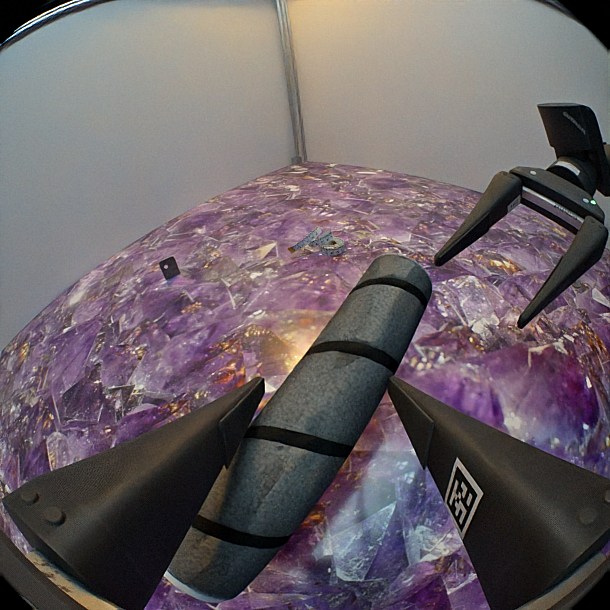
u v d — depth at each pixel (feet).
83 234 1.675
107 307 1.421
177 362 1.066
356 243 1.591
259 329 1.160
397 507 0.600
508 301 1.111
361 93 2.284
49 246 1.454
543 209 0.558
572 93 0.864
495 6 0.704
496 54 1.160
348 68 2.142
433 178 2.454
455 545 0.471
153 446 0.180
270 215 2.026
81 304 1.496
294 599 0.425
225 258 1.626
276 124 2.765
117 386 0.989
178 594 0.409
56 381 1.016
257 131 2.618
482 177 2.098
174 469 0.167
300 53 2.261
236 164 2.615
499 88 1.402
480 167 2.051
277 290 1.340
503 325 1.011
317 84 2.469
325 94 2.513
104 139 1.477
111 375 1.035
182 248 1.817
